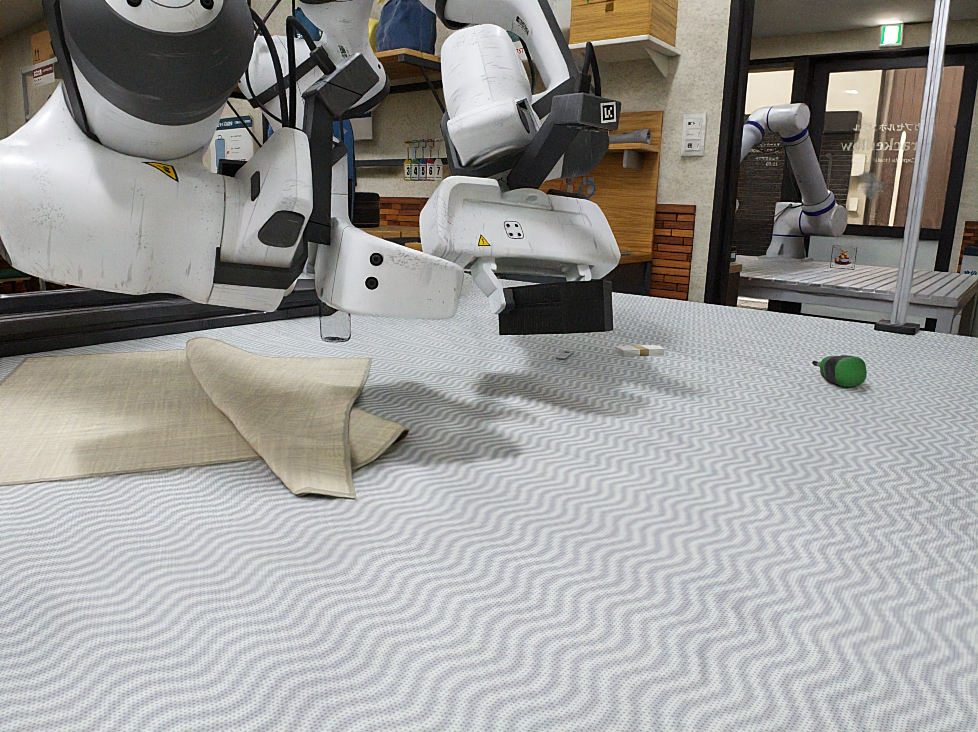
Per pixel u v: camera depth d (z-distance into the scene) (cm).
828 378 72.0
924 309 219.9
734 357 84.1
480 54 65.2
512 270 62.9
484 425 55.5
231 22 36.3
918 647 27.9
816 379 74.1
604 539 37.0
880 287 234.4
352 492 41.5
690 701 24.7
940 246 443.1
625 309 121.1
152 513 38.1
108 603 29.4
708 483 44.9
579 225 65.6
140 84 34.6
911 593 32.0
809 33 461.0
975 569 34.3
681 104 195.1
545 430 54.7
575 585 32.3
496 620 29.4
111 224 38.6
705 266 198.9
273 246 42.1
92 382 63.8
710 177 193.5
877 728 23.3
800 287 243.5
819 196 320.8
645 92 201.3
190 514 38.2
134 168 40.1
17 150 37.3
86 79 35.7
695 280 201.5
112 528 36.2
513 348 85.4
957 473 47.5
